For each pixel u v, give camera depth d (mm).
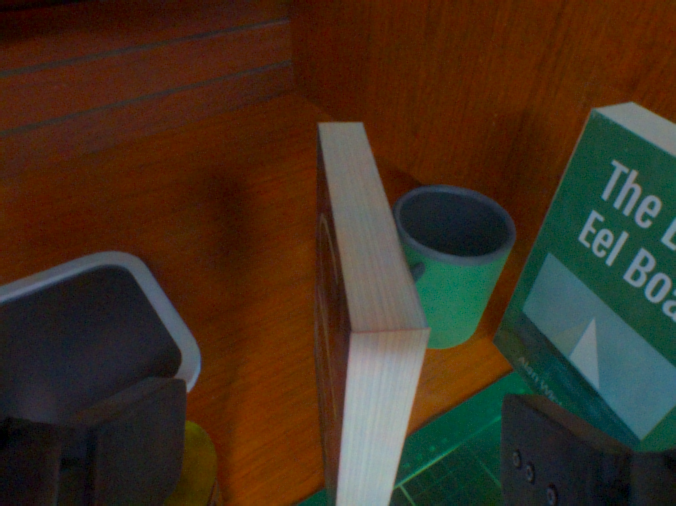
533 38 360
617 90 324
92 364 325
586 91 341
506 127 407
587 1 320
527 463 86
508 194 429
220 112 619
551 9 342
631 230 233
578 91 346
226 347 346
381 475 187
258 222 455
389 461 181
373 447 172
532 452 85
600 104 336
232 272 403
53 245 415
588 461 65
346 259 156
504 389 330
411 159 523
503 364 349
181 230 440
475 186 459
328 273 200
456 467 288
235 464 284
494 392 328
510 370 346
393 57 492
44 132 495
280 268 410
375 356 140
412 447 295
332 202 181
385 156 559
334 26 556
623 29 308
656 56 298
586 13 323
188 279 394
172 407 95
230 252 422
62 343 336
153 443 86
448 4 414
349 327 138
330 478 231
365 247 161
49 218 442
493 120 416
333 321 185
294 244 434
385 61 504
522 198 418
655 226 221
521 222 428
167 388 92
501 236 331
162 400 89
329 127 230
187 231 439
